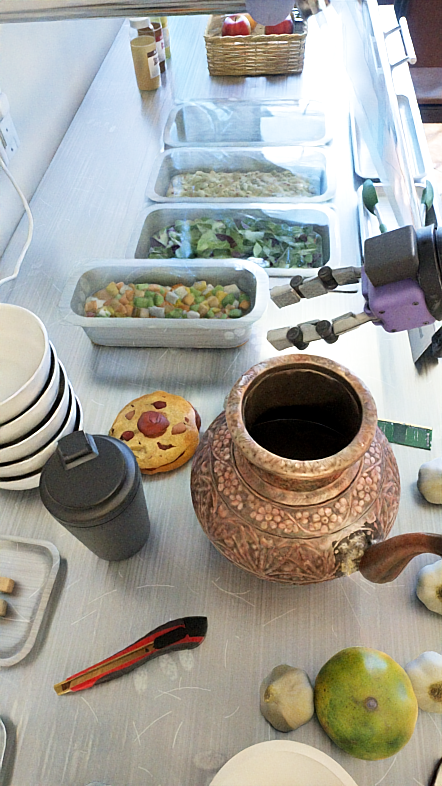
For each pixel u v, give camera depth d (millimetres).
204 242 828
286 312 731
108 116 1095
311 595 509
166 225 905
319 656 477
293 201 868
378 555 395
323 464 368
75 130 1070
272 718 430
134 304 686
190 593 518
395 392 641
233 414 397
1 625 510
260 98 1090
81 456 454
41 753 447
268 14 310
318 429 560
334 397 433
